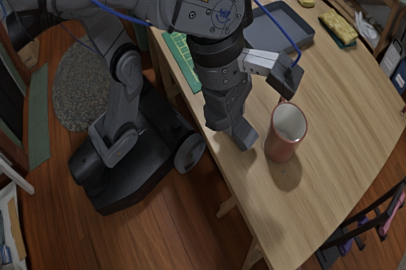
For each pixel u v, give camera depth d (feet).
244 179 1.585
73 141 4.610
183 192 4.069
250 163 1.635
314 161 1.611
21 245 2.940
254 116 1.806
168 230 3.774
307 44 2.186
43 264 3.363
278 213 1.463
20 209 3.859
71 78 5.467
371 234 3.365
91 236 3.706
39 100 5.225
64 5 0.608
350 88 1.920
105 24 2.180
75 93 5.203
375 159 1.569
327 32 2.300
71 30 6.539
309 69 2.024
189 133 3.882
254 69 1.022
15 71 4.847
